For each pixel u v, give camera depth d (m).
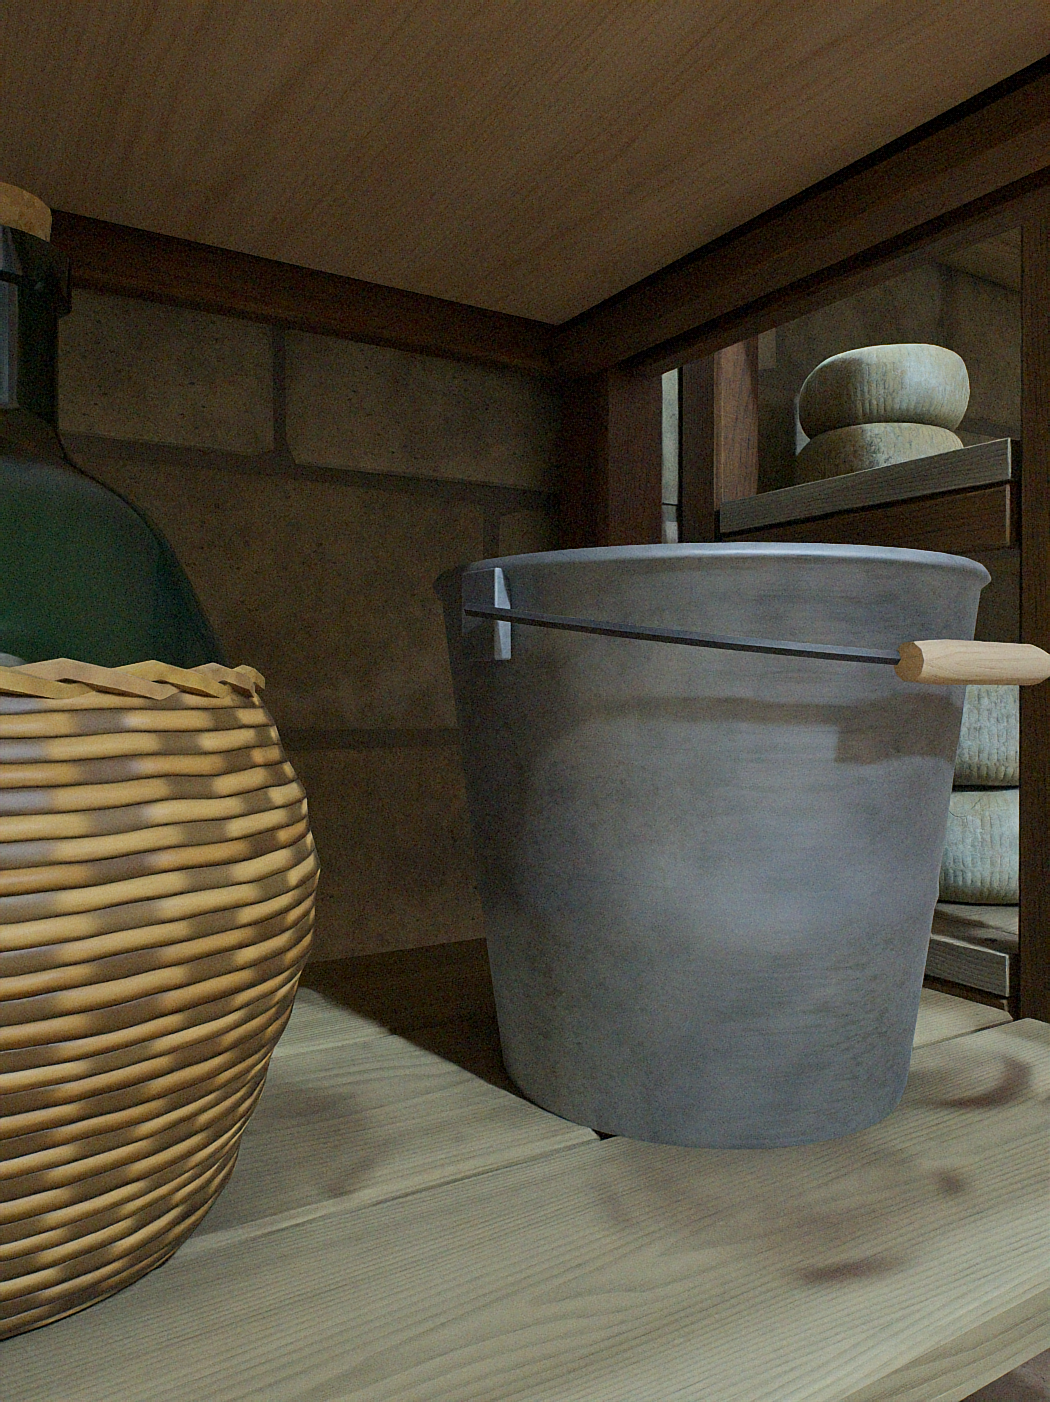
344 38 0.434
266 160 0.534
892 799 0.390
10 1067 0.245
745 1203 0.352
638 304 0.702
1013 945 0.692
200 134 0.509
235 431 0.732
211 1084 0.293
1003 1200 0.354
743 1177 0.371
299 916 0.324
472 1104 0.436
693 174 0.548
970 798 0.811
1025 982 0.655
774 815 0.374
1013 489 0.666
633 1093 0.398
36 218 0.329
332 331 0.712
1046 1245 0.325
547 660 0.392
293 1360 0.269
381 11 0.417
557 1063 0.418
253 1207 0.349
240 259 0.667
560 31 0.429
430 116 0.493
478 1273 0.309
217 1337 0.278
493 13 0.418
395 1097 0.443
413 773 0.808
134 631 0.297
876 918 0.393
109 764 0.268
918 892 0.412
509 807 0.419
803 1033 0.389
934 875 0.426
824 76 0.460
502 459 0.849
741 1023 0.385
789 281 0.624
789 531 0.829
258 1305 0.293
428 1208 0.348
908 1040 0.431
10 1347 0.274
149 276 0.636
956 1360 0.284
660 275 0.770
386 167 0.541
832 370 0.909
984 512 0.680
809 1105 0.394
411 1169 0.376
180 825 0.275
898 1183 0.366
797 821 0.376
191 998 0.275
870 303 1.094
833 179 0.627
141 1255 0.293
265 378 0.744
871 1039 0.404
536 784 0.404
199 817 0.281
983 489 0.682
